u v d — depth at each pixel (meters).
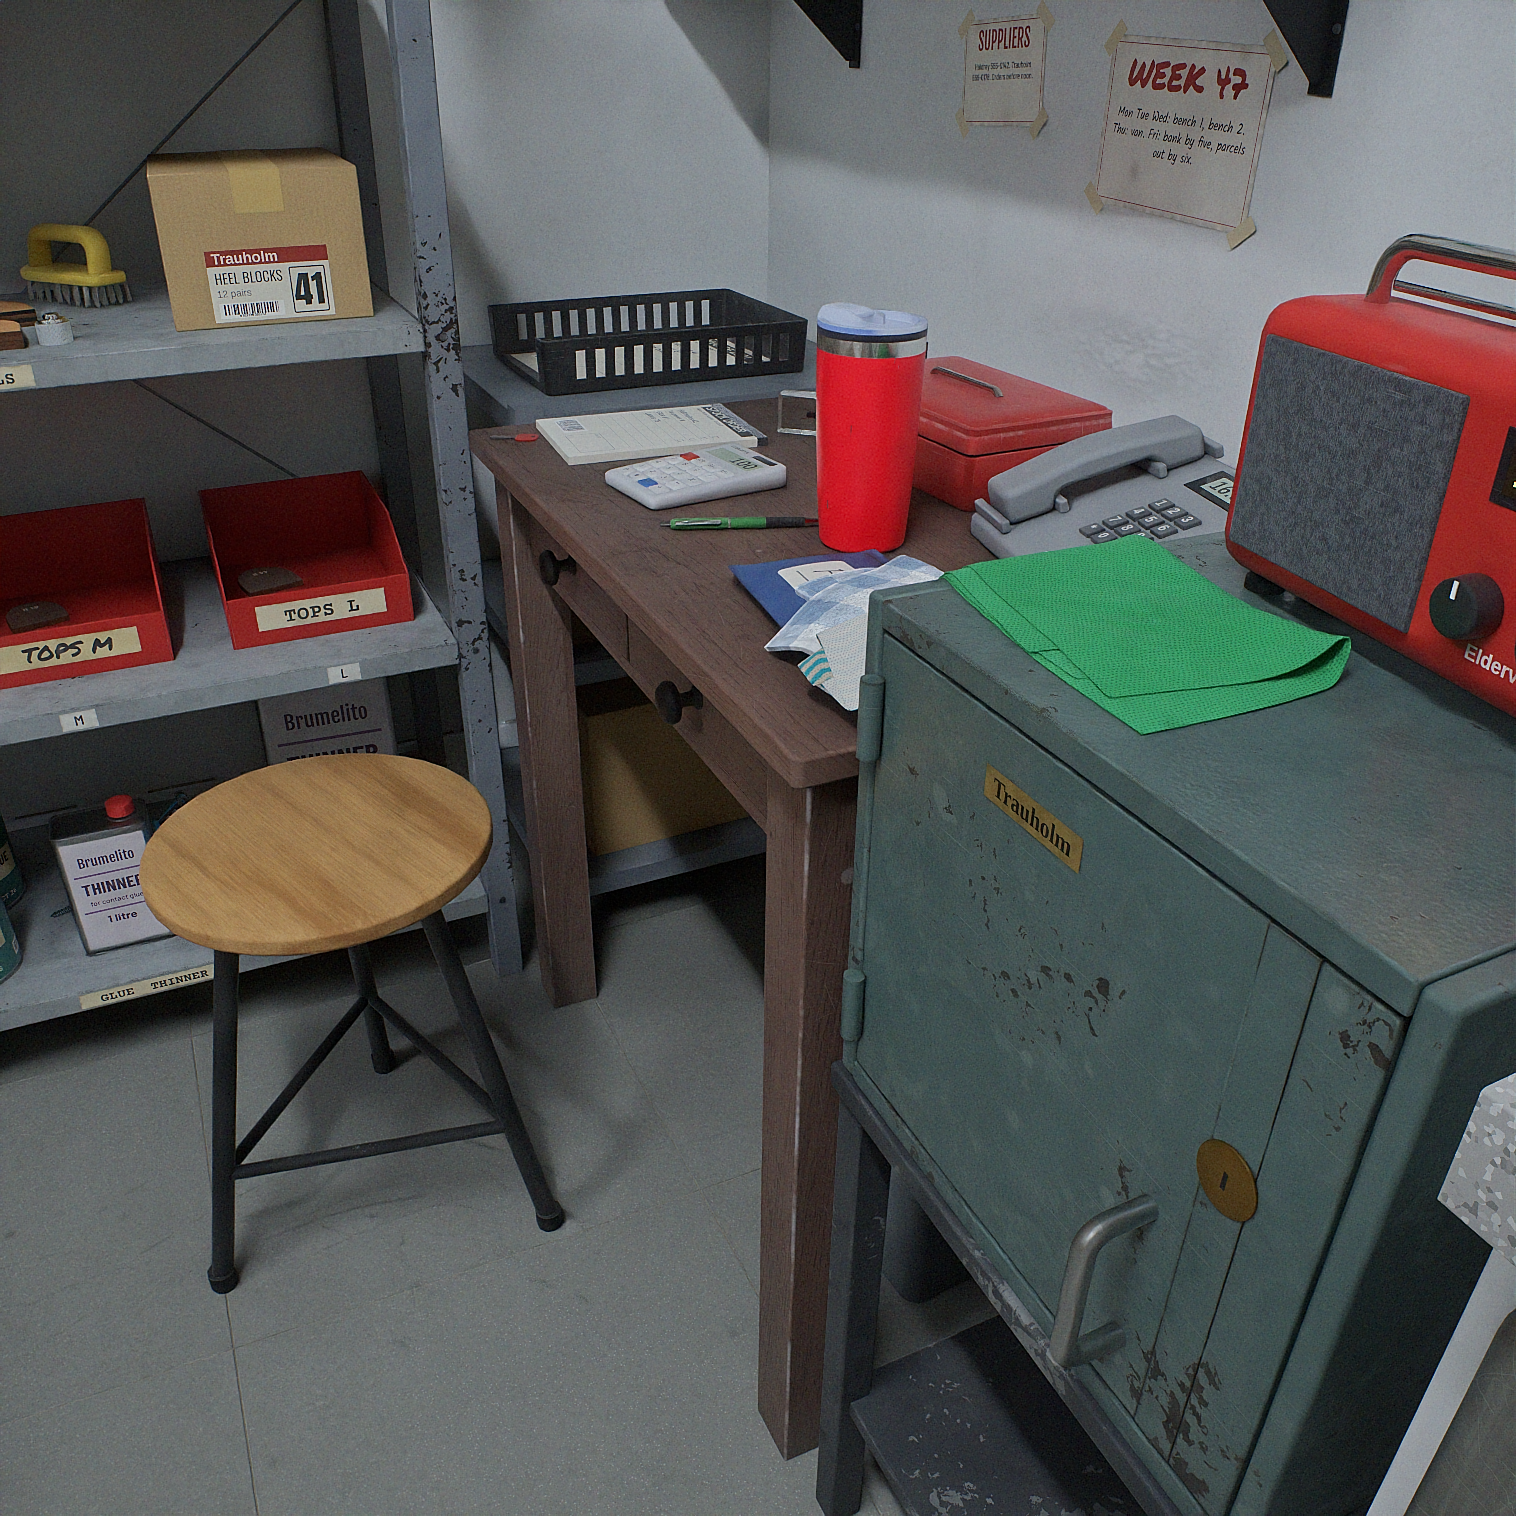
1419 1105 0.414
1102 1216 0.555
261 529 1.682
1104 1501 0.939
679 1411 1.188
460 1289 1.302
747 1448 1.156
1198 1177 0.531
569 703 1.482
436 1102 1.534
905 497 1.032
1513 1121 0.300
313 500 1.695
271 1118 1.311
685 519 1.088
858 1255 0.919
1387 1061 0.425
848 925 0.858
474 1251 1.344
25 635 1.356
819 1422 1.137
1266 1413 0.525
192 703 1.386
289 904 1.089
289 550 1.711
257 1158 1.450
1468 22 0.858
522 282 1.763
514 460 1.267
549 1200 1.357
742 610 0.942
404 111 1.210
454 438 1.378
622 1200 1.408
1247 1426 0.532
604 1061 1.601
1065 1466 0.964
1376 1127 0.434
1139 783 0.514
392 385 1.701
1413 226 0.934
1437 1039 0.402
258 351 1.254
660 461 1.208
